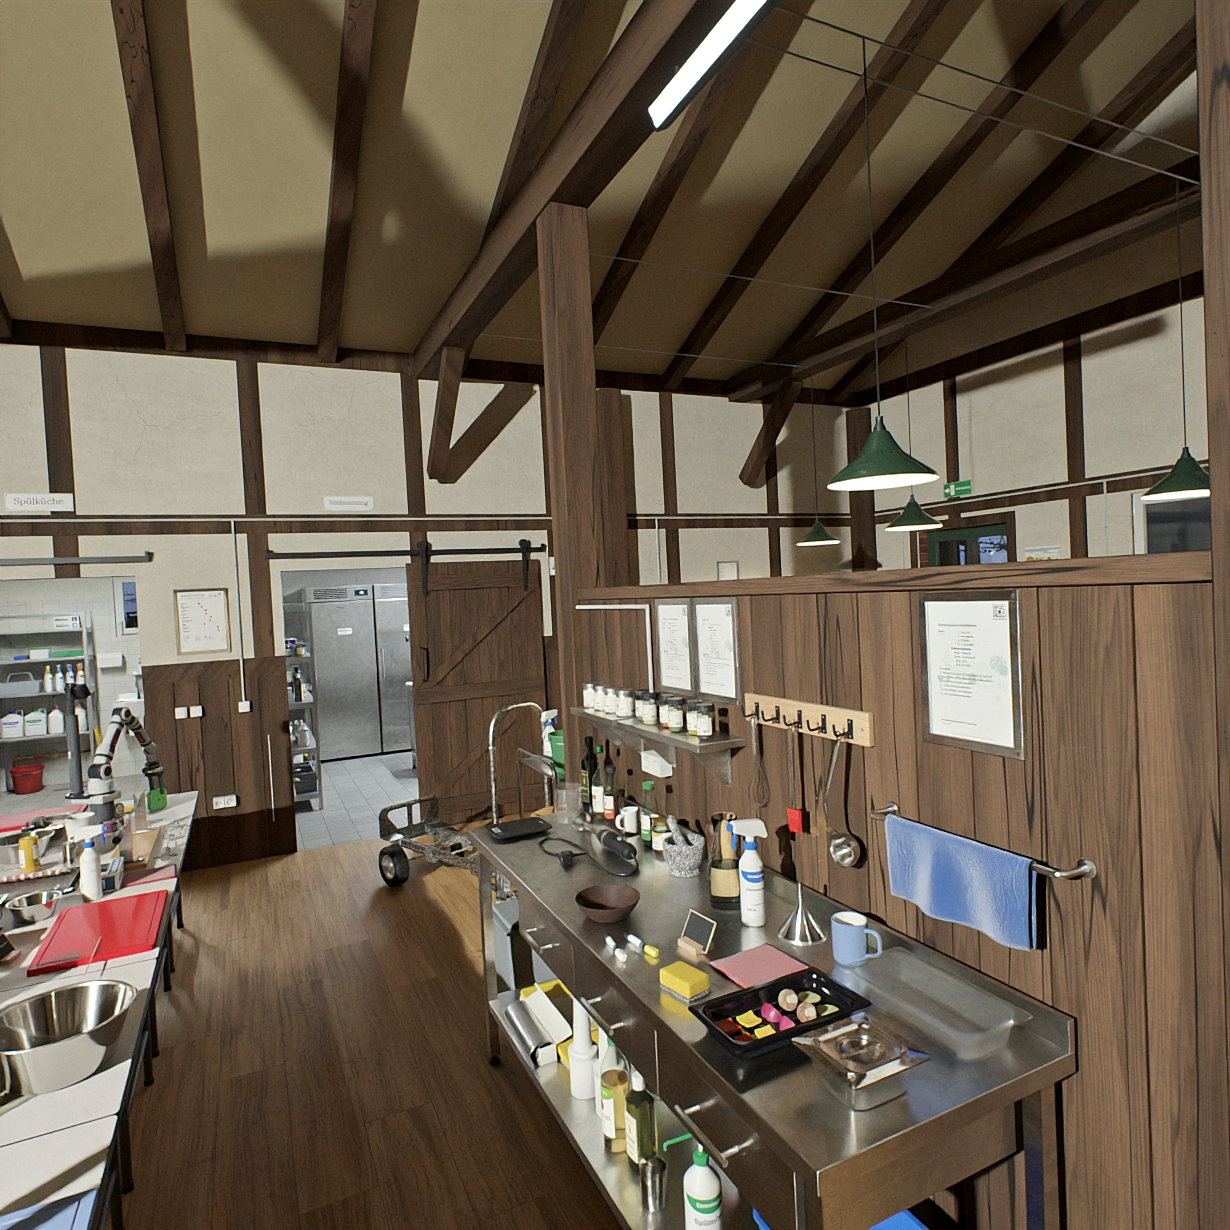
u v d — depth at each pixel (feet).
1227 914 3.797
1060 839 4.705
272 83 12.897
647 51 8.288
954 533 23.250
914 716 5.701
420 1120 8.689
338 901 15.235
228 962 12.832
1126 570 4.233
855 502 25.520
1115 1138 4.501
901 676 5.787
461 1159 8.052
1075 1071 4.702
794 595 6.846
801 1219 4.035
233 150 13.797
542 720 13.199
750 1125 4.290
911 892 5.481
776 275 19.849
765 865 7.466
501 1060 9.738
